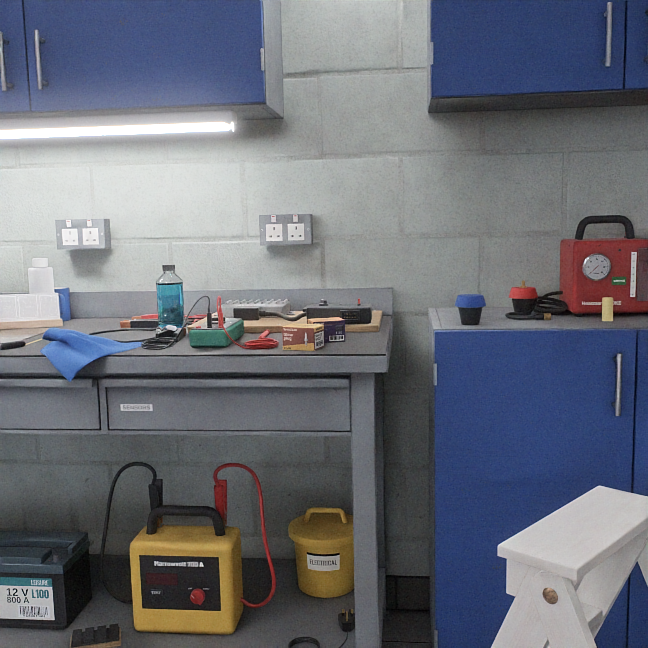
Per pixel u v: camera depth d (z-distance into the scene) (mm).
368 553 1693
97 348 1666
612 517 1436
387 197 2194
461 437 1808
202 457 2360
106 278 2314
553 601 1263
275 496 2352
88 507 2423
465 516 1833
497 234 2177
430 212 2186
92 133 2046
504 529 1828
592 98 1942
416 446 2284
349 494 2327
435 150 2162
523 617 1336
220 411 1686
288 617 2011
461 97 1885
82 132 2045
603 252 1914
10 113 1989
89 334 1952
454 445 1813
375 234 2213
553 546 1317
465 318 1843
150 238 2283
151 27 1901
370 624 1715
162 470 2380
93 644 1880
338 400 1655
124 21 1906
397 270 2218
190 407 1692
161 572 1912
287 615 2021
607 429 1770
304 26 2152
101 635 1894
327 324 1753
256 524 2373
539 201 2151
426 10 2112
